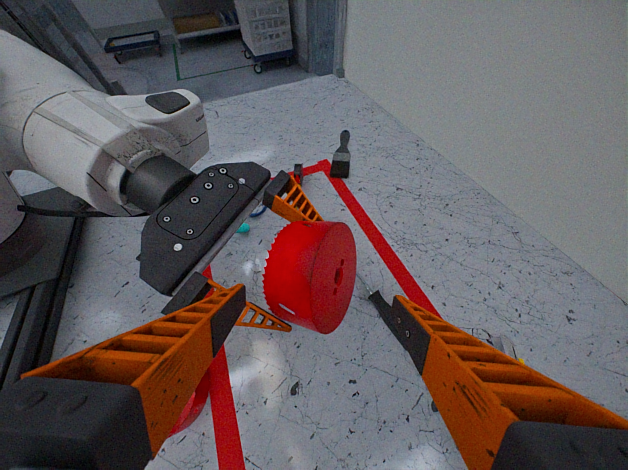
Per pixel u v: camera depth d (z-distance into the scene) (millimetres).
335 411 292
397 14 555
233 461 269
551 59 334
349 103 757
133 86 2944
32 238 176
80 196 148
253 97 814
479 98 447
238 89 2751
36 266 386
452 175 535
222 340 100
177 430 259
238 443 278
